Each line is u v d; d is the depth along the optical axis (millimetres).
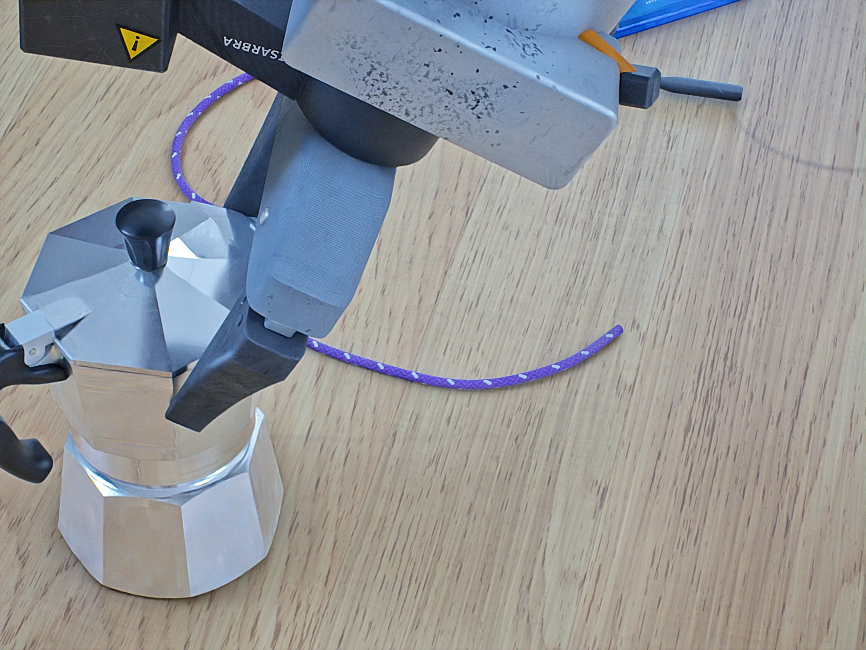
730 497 875
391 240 981
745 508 871
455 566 845
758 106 1059
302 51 599
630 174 1019
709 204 1005
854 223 998
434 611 829
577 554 851
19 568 839
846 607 836
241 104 1050
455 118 612
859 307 958
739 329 946
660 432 900
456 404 908
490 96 605
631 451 892
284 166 687
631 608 833
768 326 947
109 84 1058
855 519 868
